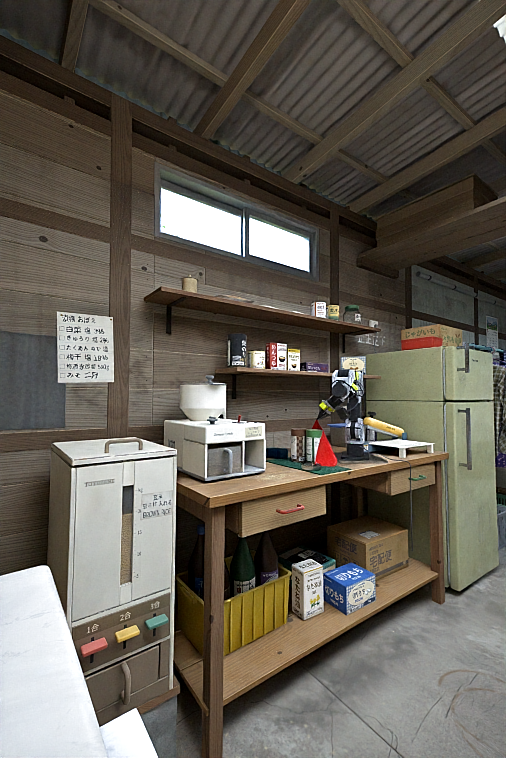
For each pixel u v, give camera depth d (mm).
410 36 1487
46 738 282
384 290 2718
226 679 1194
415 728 1206
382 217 2427
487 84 1729
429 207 2161
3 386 1285
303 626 1462
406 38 1495
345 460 1612
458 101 1808
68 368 1408
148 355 1607
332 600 1601
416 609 1855
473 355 2147
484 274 3797
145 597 1047
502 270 3951
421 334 2341
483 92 1771
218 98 1664
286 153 2098
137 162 1605
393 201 2639
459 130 1988
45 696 320
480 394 2188
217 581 1105
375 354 2404
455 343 2387
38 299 1361
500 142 2101
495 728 1214
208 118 1740
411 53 1557
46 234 1383
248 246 1995
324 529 2249
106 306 1506
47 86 1448
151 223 1633
